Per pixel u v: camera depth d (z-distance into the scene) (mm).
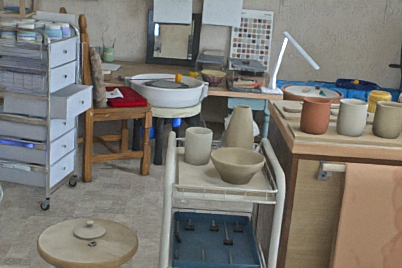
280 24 4887
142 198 3381
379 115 1775
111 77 4218
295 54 4961
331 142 1738
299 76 5015
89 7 4813
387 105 1826
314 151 1720
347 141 1740
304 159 1731
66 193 3364
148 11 4833
